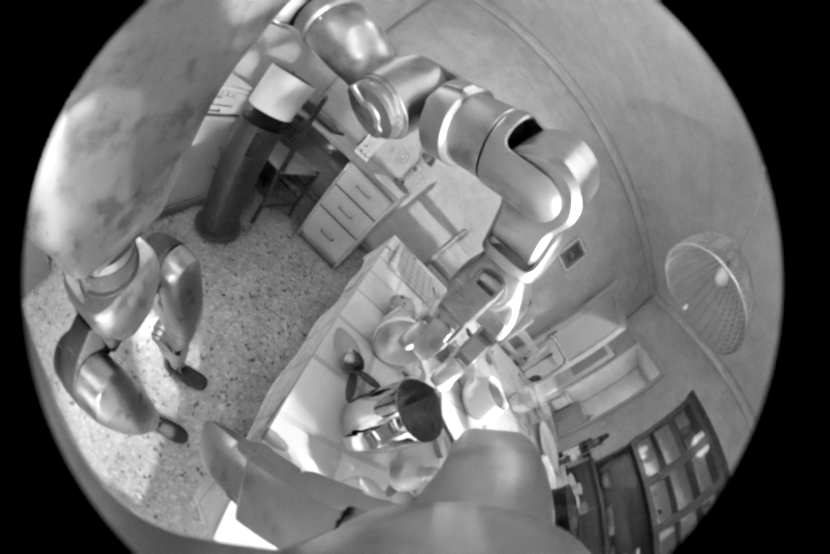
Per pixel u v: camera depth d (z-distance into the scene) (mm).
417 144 1641
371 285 512
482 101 99
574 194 82
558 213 98
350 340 361
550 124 1318
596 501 722
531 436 675
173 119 66
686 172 514
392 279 608
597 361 3378
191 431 430
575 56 730
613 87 677
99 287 75
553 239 126
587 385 3497
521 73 1142
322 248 1574
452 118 110
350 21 89
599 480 908
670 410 831
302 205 1826
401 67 112
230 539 63
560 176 82
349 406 257
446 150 131
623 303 1928
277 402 236
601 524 504
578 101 1116
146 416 142
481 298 166
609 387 3419
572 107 1171
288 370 323
